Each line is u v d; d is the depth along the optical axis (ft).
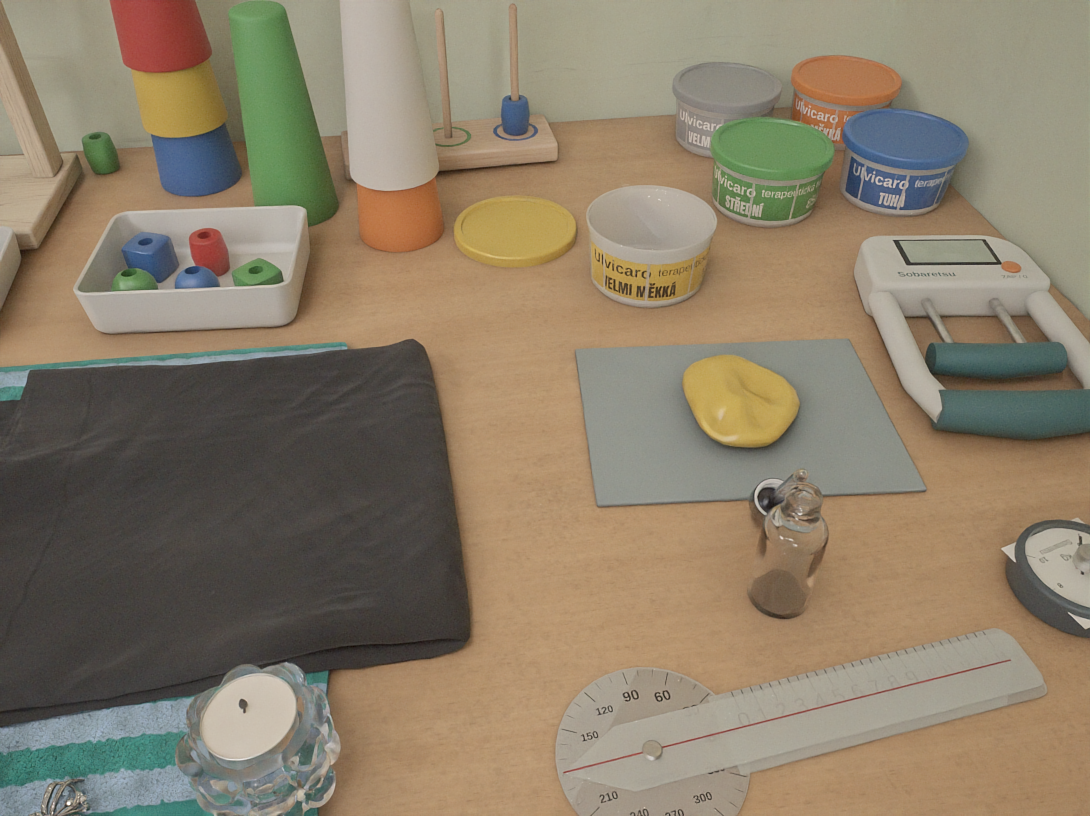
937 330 2.109
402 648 1.508
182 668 1.428
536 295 2.304
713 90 2.823
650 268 2.172
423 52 2.878
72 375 1.954
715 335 2.180
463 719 1.427
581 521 1.736
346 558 1.615
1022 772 1.369
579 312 2.249
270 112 2.345
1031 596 1.564
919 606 1.592
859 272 2.300
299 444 1.834
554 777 1.358
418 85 2.233
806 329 2.200
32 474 1.736
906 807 1.327
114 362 2.071
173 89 2.479
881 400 2.004
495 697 1.456
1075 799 1.339
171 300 2.101
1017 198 2.488
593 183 2.751
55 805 1.284
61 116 2.839
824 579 1.635
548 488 1.800
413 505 1.708
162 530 1.676
